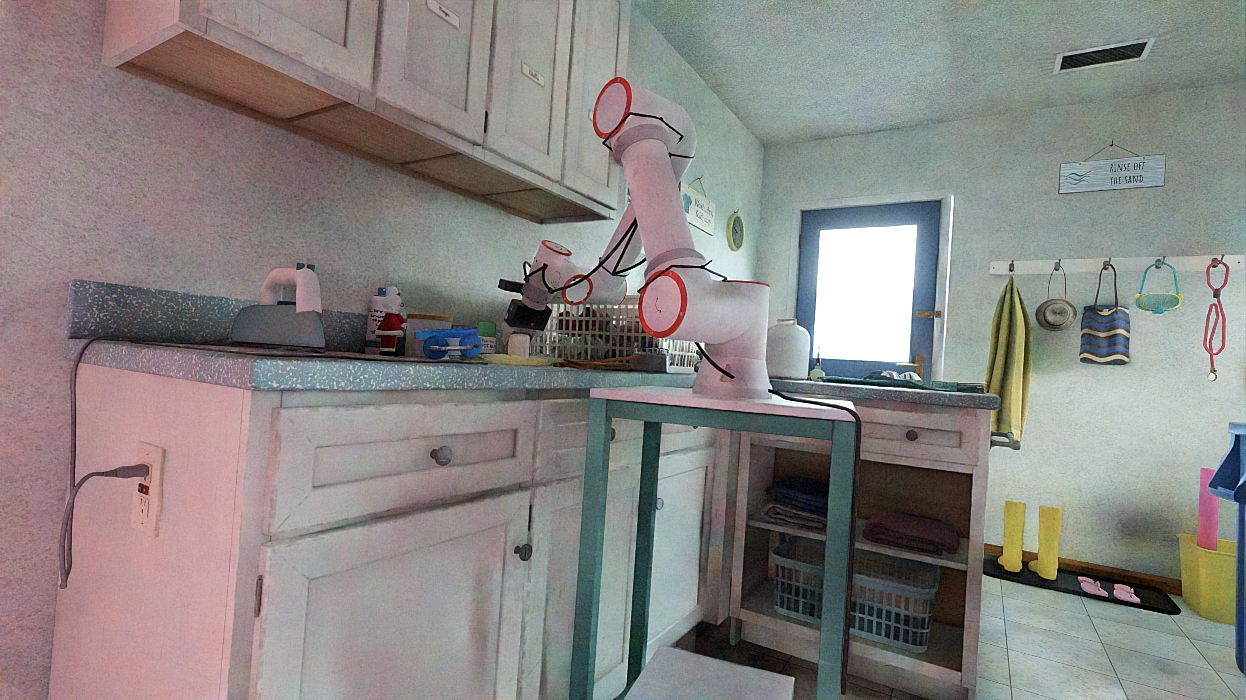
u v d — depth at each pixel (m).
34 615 0.976
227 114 1.185
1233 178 2.736
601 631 1.348
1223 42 2.453
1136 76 2.759
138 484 0.822
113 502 0.887
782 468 2.224
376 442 0.827
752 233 3.830
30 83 0.942
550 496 1.159
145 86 1.069
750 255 3.817
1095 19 2.360
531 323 1.484
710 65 2.923
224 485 0.715
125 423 0.879
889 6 2.366
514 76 1.436
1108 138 2.985
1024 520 2.827
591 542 1.005
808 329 3.738
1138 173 2.904
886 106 3.233
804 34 2.602
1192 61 2.606
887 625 1.864
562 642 1.220
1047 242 3.096
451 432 0.934
